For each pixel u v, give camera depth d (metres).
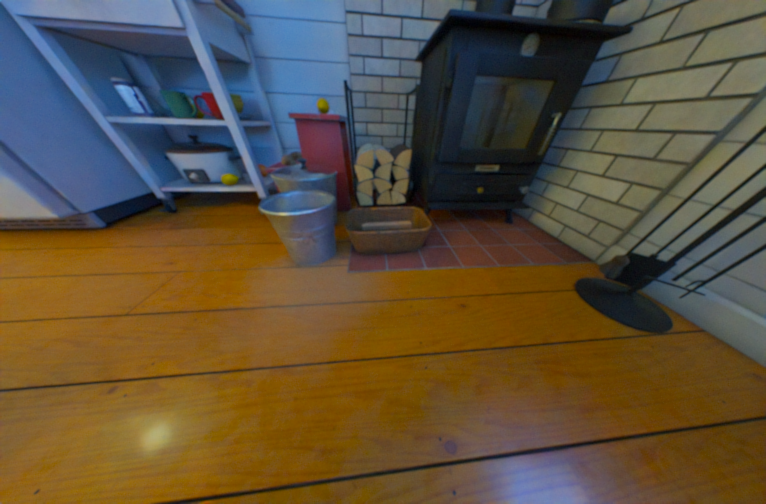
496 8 0.665
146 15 0.582
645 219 0.604
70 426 0.307
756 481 0.280
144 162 0.861
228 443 0.296
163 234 0.814
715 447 0.309
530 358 0.420
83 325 0.454
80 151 0.768
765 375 0.405
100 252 0.695
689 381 0.390
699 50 0.481
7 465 0.271
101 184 0.824
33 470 0.268
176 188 0.926
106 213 0.843
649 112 0.575
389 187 0.909
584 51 0.584
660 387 0.380
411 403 0.346
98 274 0.601
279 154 1.171
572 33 0.549
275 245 0.768
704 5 0.471
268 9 0.870
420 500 0.257
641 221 0.613
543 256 0.750
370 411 0.334
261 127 1.148
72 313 0.480
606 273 0.532
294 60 0.982
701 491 0.270
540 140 0.716
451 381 0.378
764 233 0.421
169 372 0.376
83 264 0.637
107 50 0.859
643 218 0.608
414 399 0.351
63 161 0.724
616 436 0.317
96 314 0.480
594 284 0.607
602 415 0.339
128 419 0.316
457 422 0.325
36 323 0.455
